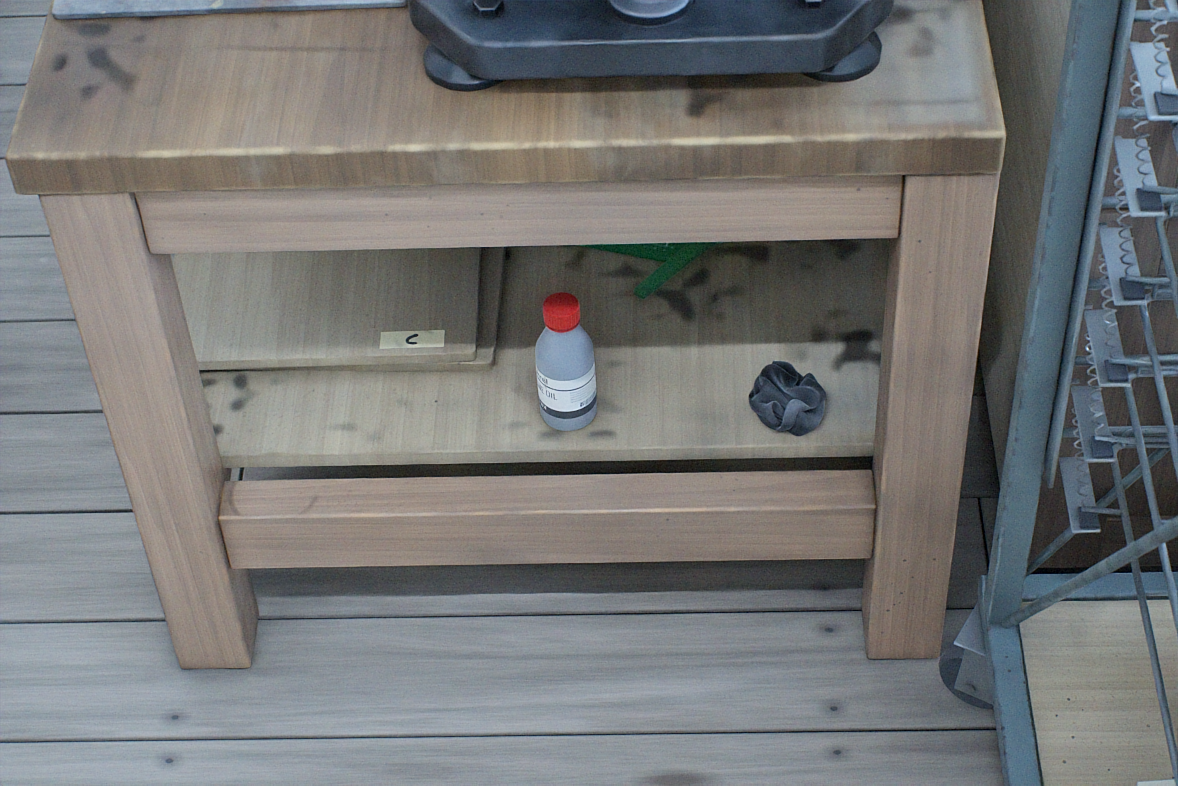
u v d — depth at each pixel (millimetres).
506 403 2028
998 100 1639
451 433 2005
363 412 2027
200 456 1908
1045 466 1789
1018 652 1926
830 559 2182
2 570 2215
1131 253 1548
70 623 2166
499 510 1962
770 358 2054
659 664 2103
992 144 1618
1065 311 1662
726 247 2161
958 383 1813
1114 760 1850
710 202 1686
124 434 1871
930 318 1758
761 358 2054
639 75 1627
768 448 1981
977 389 2333
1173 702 1888
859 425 1991
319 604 2169
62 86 1695
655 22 1611
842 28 1609
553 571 2186
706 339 2075
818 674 2087
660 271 2120
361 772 2031
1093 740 1865
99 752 2058
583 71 1624
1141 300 1515
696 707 2067
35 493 2285
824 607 2142
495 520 1968
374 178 1650
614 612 2150
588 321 2098
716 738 2041
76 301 1755
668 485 1975
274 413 2031
